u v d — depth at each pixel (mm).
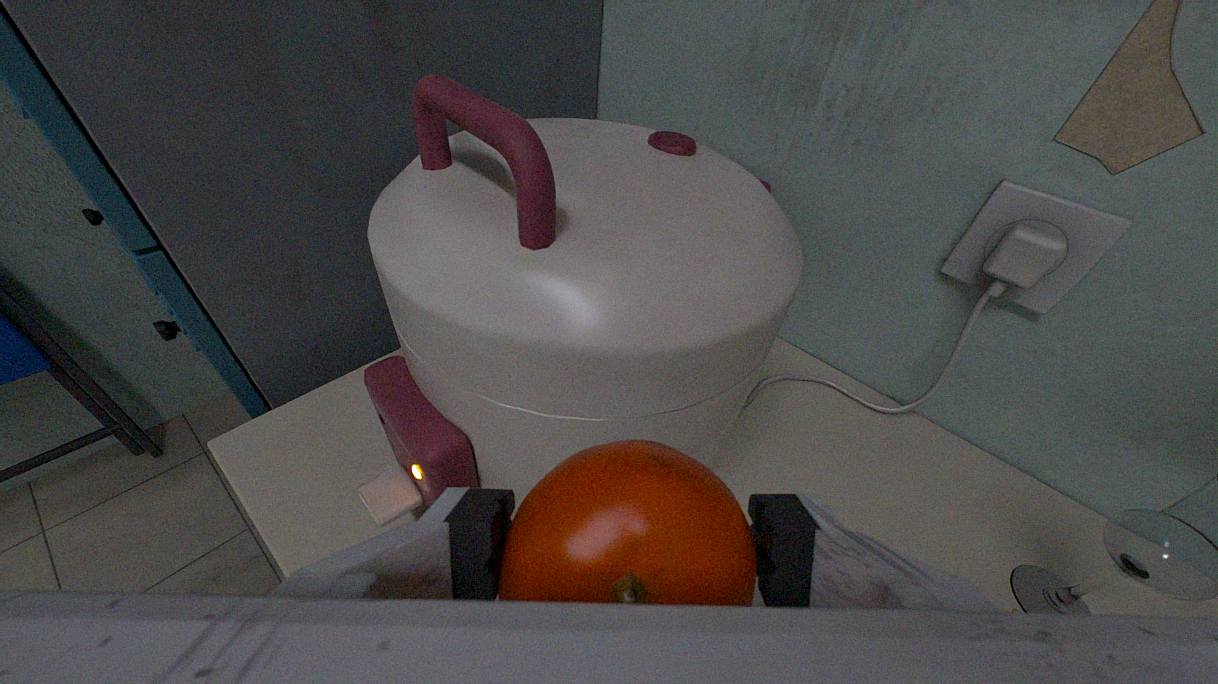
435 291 190
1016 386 407
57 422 1072
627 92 530
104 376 1095
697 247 202
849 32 368
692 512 83
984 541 373
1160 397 347
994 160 346
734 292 202
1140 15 272
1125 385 357
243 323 384
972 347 416
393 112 389
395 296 207
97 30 251
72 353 1030
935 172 373
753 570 87
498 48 430
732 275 203
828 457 419
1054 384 388
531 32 448
